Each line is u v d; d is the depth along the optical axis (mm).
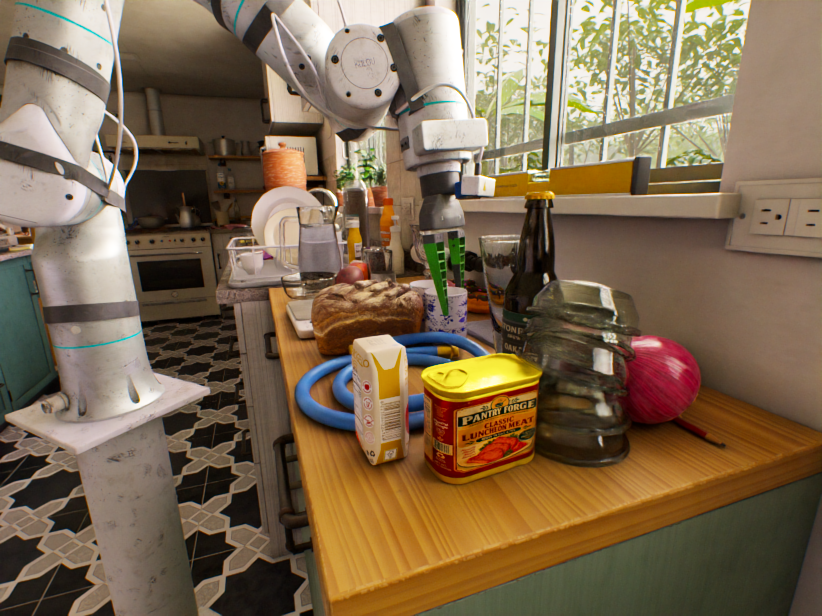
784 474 376
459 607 281
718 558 374
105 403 675
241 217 4664
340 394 468
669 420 430
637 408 396
